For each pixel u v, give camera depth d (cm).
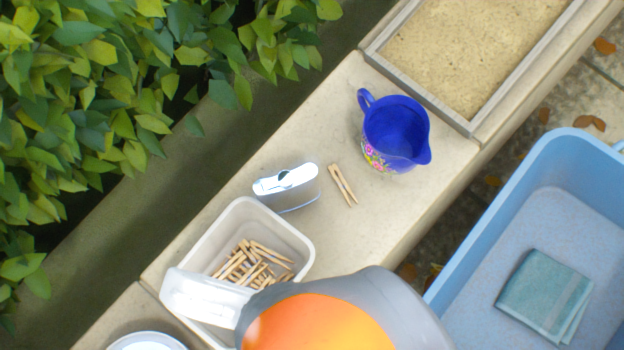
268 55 151.8
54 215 147.2
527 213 190.3
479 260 184.9
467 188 193.3
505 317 183.8
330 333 67.7
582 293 182.2
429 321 71.5
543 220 189.6
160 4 118.8
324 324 68.3
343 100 142.2
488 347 182.1
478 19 143.7
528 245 188.2
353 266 133.9
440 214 187.8
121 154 153.7
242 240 133.4
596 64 200.9
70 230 189.7
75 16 107.7
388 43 143.2
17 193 129.9
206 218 137.4
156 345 126.0
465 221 191.5
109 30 120.8
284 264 132.0
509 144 195.9
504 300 182.7
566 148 177.6
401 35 143.5
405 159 128.2
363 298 71.2
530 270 183.5
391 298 71.8
